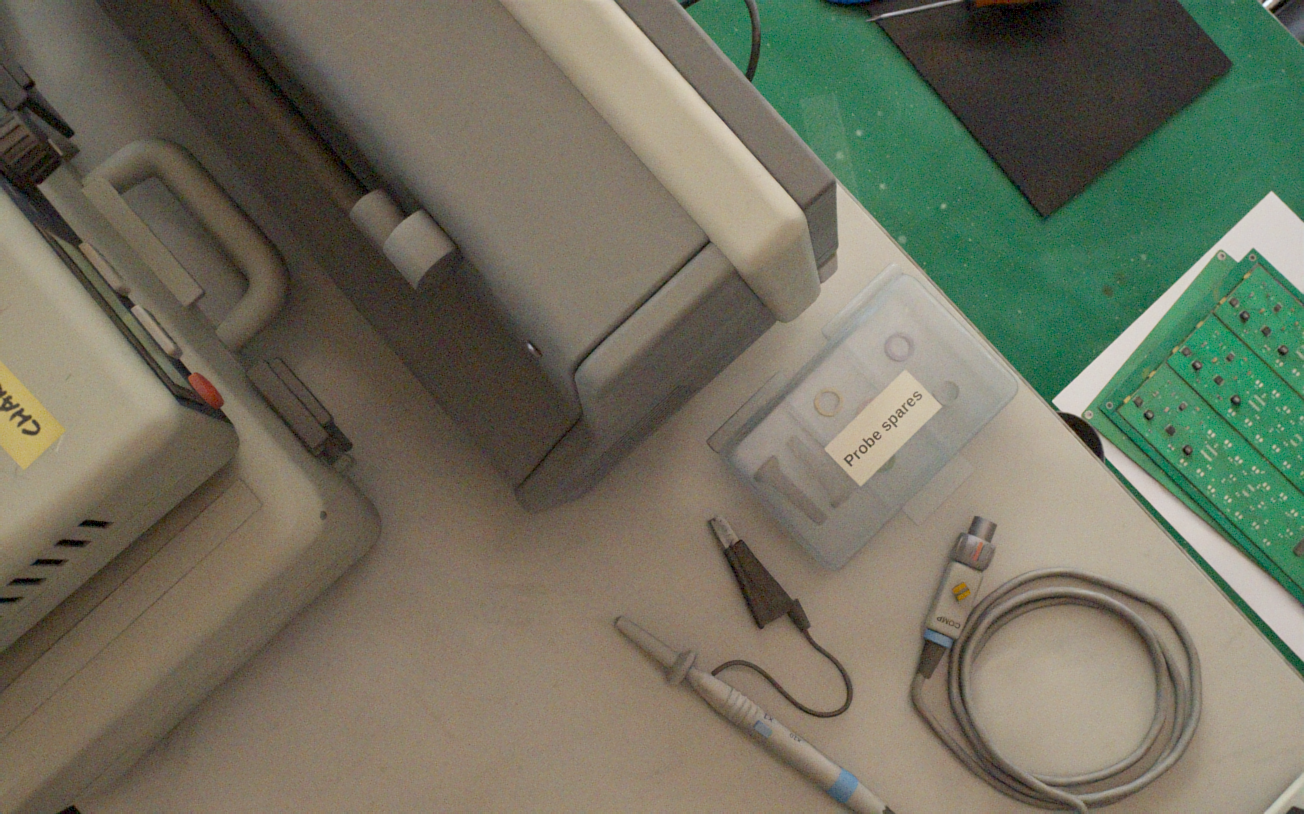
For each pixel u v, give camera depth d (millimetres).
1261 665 504
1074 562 509
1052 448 514
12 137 371
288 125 383
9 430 340
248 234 489
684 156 303
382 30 318
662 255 308
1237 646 505
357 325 521
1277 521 839
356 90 321
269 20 329
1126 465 847
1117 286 861
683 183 304
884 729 502
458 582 510
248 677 507
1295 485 841
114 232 462
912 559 509
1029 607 503
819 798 500
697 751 502
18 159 371
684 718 504
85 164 530
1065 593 501
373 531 489
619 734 503
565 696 505
